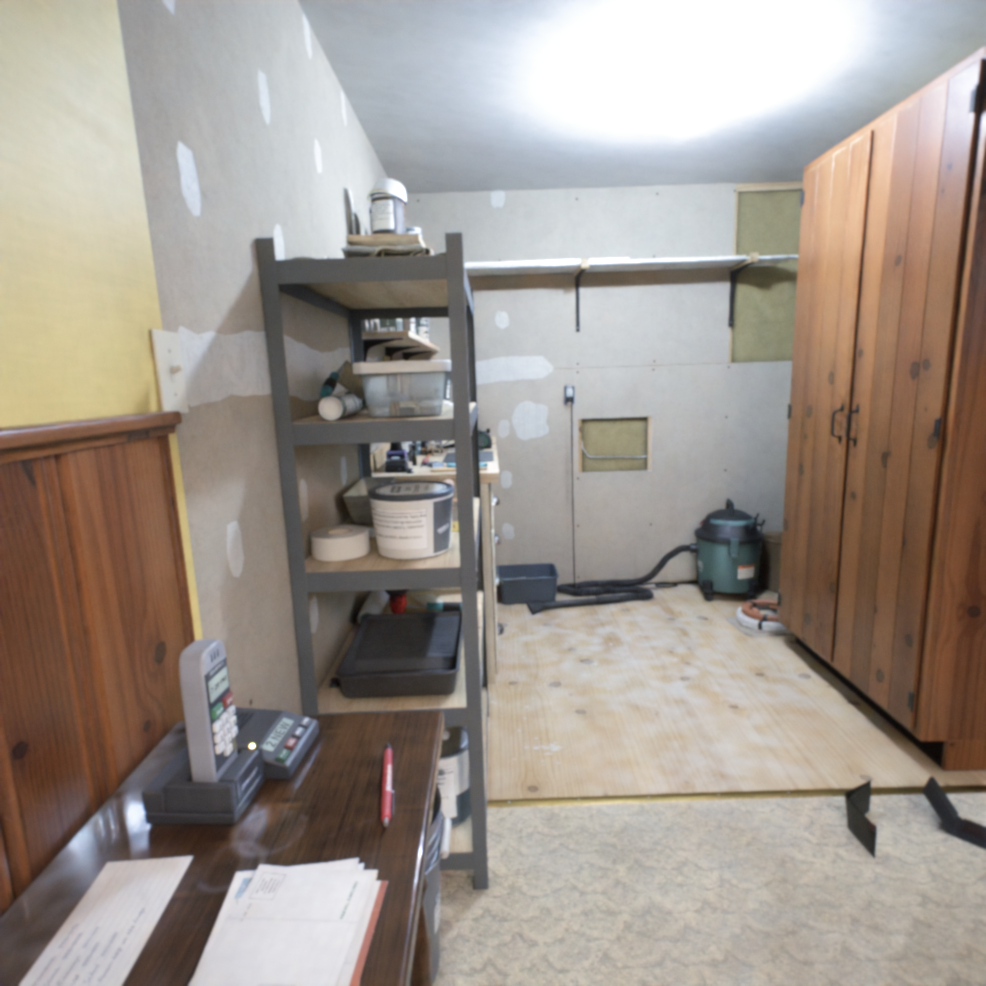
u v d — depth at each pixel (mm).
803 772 1887
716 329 3326
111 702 695
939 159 1689
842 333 2162
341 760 724
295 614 1359
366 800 654
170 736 787
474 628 1371
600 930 1377
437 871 1244
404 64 1891
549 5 1617
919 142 1763
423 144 2531
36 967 482
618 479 3470
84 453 663
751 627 2870
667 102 2218
